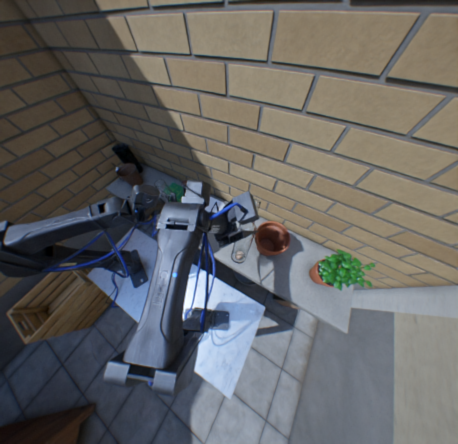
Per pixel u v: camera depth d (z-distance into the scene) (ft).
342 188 1.364
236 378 1.516
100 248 4.064
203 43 1.031
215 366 1.574
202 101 1.416
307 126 1.117
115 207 1.188
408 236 1.365
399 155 0.950
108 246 4.272
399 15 0.586
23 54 1.801
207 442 2.542
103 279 2.100
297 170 1.479
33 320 2.744
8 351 3.069
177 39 1.093
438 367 1.335
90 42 1.513
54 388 2.948
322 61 0.811
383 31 0.635
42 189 2.526
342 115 0.953
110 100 2.171
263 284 1.993
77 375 3.059
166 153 2.562
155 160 3.005
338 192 1.420
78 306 2.945
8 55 1.717
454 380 1.210
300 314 3.595
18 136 2.057
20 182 2.262
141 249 2.341
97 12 1.233
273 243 2.263
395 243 1.518
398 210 1.231
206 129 1.676
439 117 0.737
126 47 1.355
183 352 0.613
